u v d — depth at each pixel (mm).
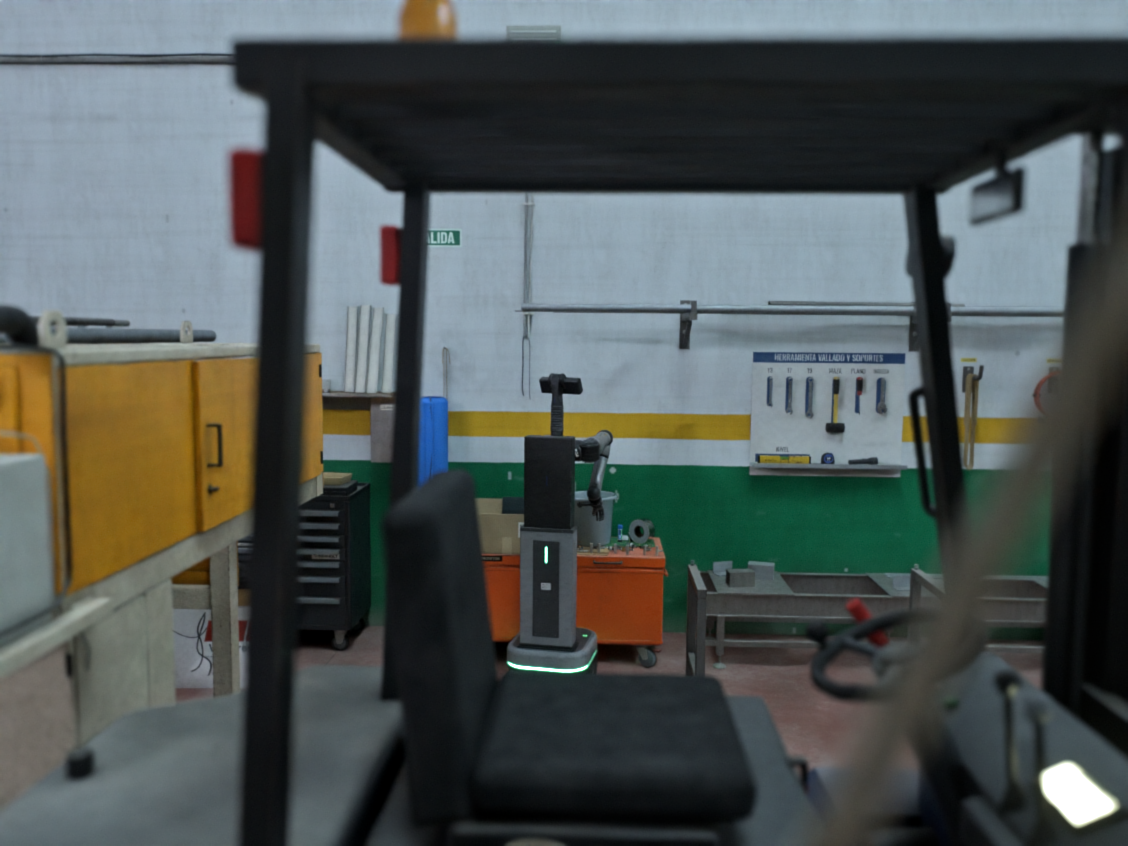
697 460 5410
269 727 1168
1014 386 5297
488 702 1717
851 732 4132
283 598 1161
